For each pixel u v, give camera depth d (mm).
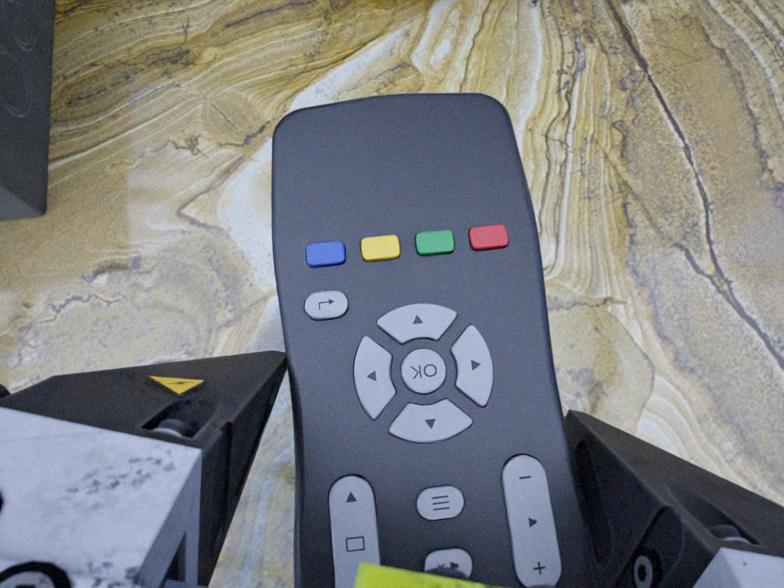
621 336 286
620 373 281
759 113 324
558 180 310
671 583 84
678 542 86
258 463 267
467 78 328
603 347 284
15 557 55
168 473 68
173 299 290
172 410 90
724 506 94
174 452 71
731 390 279
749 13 345
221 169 311
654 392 278
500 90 326
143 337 284
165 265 295
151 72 328
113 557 57
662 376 280
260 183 308
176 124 318
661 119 322
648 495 96
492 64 331
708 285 294
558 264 297
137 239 299
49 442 69
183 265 295
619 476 107
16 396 80
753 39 339
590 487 120
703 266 297
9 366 279
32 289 290
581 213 305
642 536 95
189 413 92
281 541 258
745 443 271
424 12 342
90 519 60
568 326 287
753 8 346
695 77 330
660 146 317
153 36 335
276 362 127
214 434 82
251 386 107
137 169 310
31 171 291
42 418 72
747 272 296
